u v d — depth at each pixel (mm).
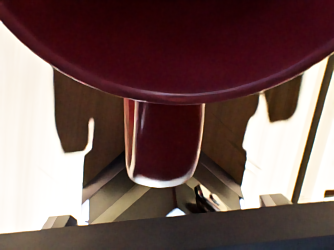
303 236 167
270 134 264
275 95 258
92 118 258
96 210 250
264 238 168
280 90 257
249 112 260
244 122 262
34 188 270
